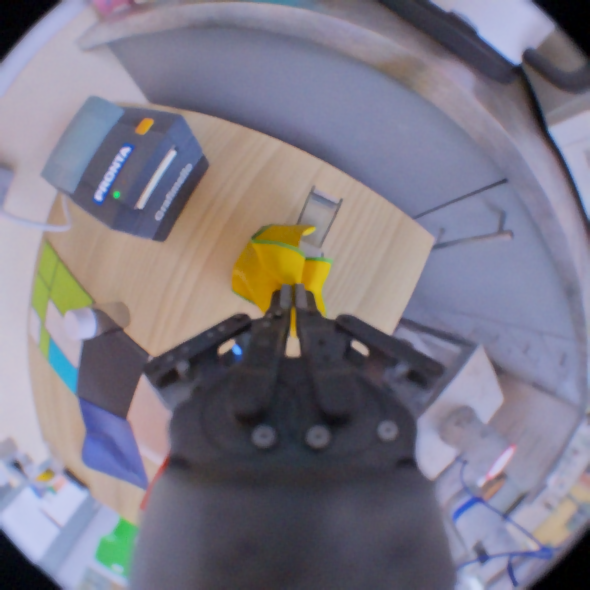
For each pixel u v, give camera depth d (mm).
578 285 94
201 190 219
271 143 221
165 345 230
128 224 140
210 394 61
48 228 133
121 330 221
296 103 200
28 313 198
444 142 148
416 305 1034
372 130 193
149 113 114
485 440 308
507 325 419
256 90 195
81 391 220
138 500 247
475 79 64
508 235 152
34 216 162
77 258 208
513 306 320
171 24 60
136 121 114
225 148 217
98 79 119
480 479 249
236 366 74
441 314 803
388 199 319
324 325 97
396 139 186
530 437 593
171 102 258
